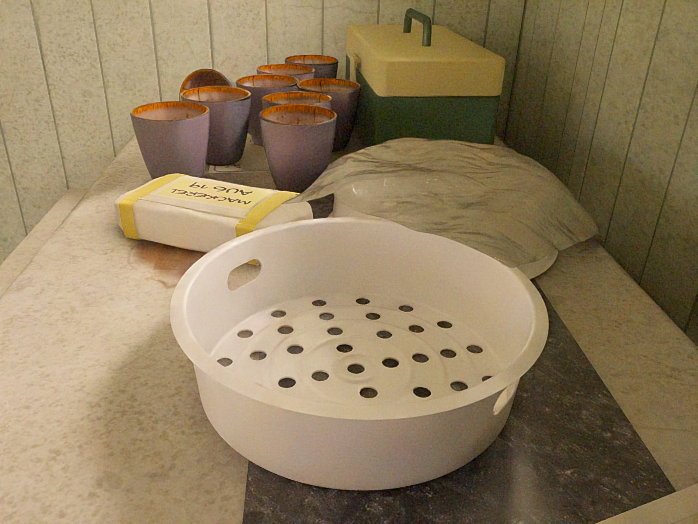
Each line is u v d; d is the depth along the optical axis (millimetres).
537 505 326
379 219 488
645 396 410
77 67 1072
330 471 321
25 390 398
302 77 877
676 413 396
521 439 368
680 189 637
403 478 326
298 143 648
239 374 410
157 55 1073
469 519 317
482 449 351
